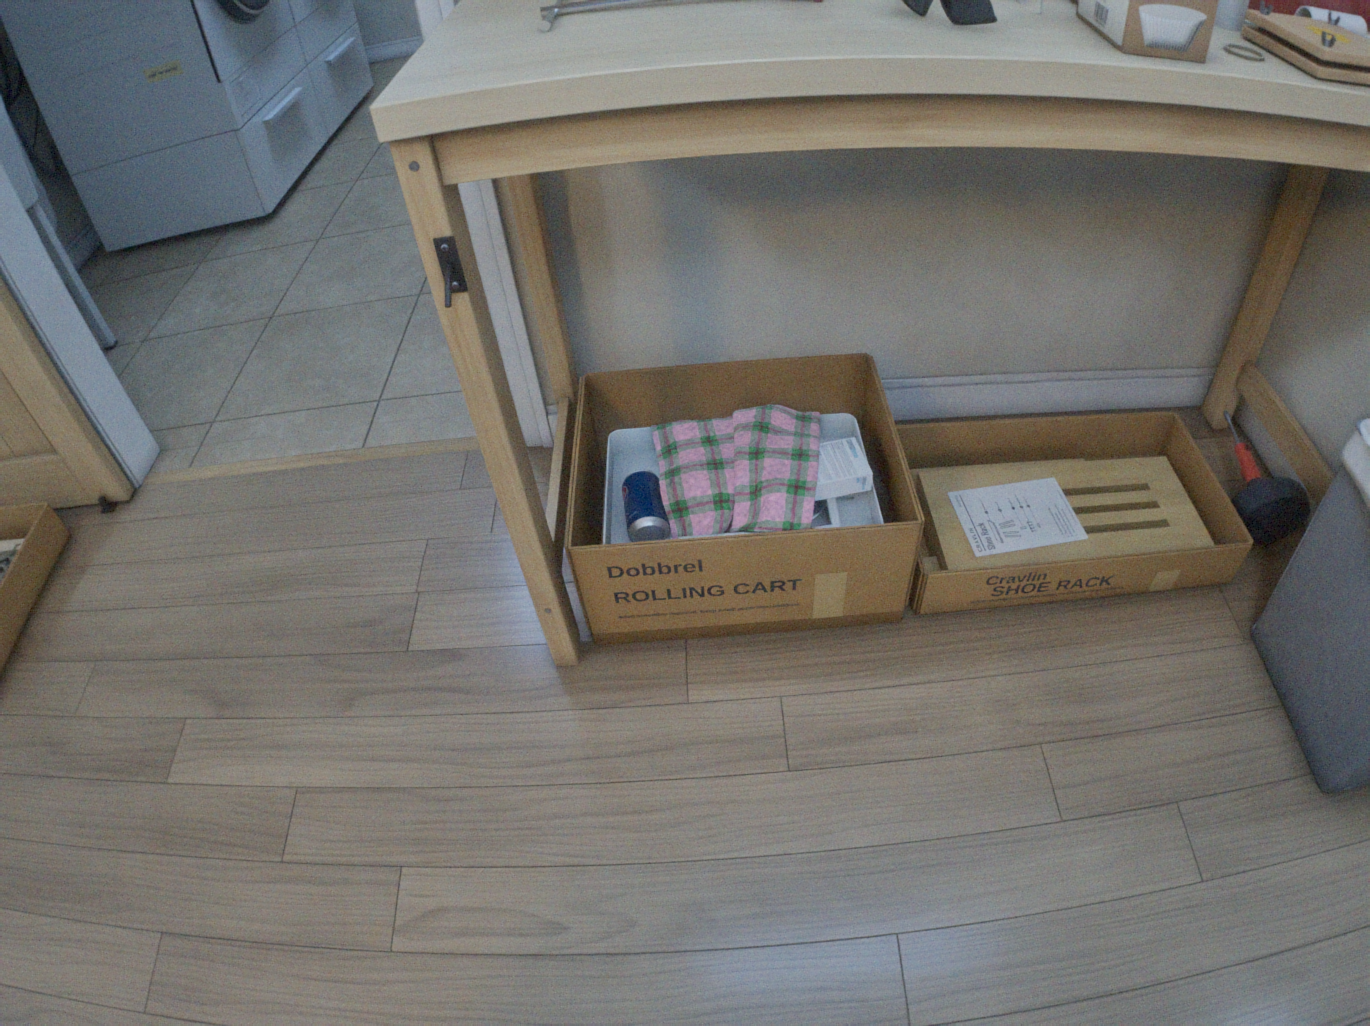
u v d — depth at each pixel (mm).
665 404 1492
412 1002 974
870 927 1012
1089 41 676
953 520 1373
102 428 1586
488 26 804
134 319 2276
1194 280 1418
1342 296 1221
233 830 1149
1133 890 998
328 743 1250
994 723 1196
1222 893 973
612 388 1460
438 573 1476
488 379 902
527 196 1199
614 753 1216
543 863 1104
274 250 2457
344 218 2552
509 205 1300
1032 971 946
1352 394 1231
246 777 1212
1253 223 1318
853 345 1537
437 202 741
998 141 720
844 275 1423
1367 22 809
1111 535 1323
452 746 1238
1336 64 636
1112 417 1472
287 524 1592
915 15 731
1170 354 1553
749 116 705
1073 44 666
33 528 1495
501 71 673
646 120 705
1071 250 1380
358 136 3115
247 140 2410
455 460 1678
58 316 1429
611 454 1415
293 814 1167
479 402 925
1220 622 1272
